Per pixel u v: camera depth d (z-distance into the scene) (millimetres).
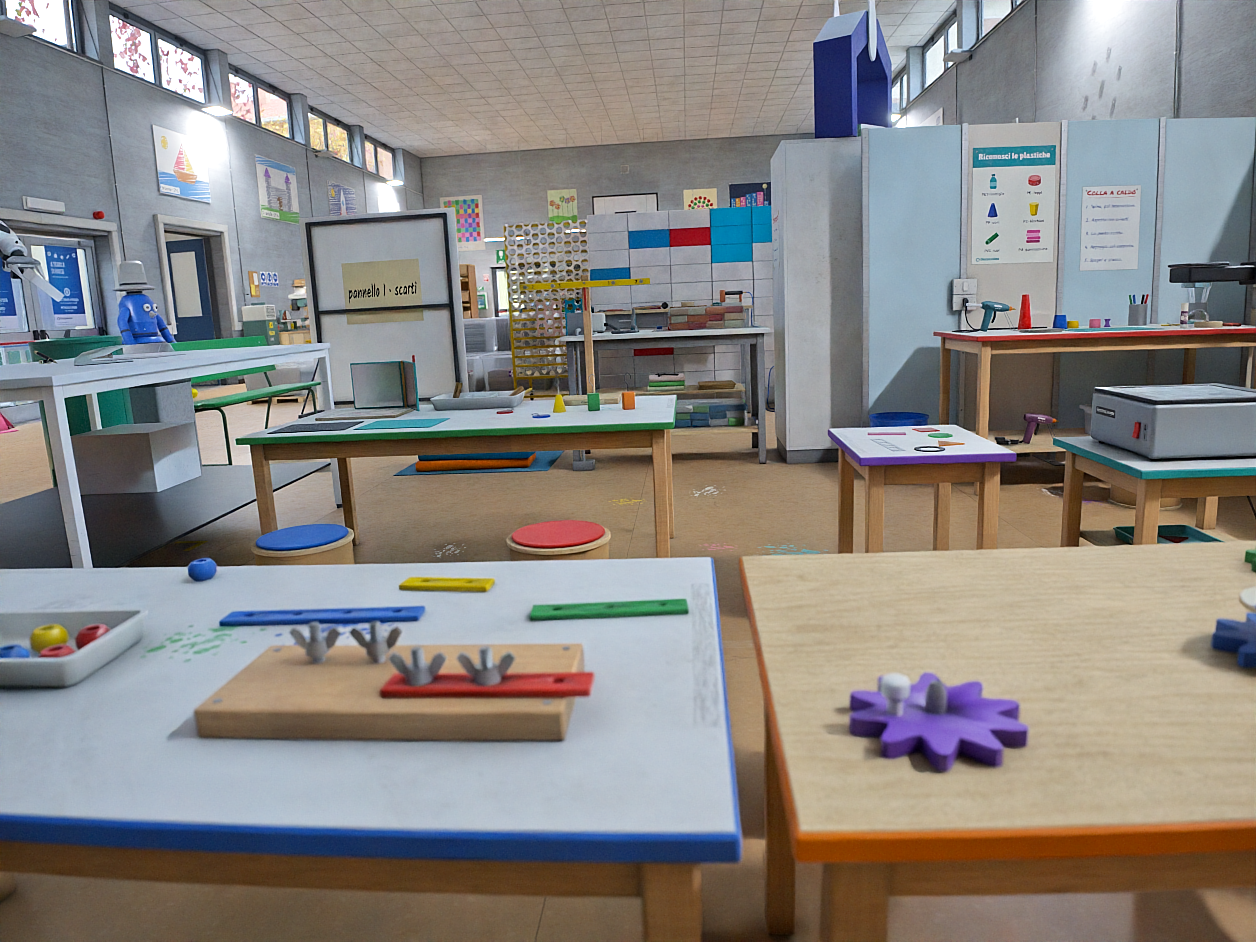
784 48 14580
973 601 924
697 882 581
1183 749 599
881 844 531
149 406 4738
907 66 14873
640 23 12949
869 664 780
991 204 4117
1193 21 6364
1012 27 10029
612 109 18628
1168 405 2038
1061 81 8800
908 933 1162
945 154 4090
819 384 4534
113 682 809
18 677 792
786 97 18166
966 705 660
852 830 535
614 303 7357
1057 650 784
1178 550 1058
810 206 4355
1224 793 541
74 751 674
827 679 753
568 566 1127
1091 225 4098
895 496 3766
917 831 531
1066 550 1085
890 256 4207
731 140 22370
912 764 607
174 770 641
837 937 580
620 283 2994
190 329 13223
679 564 1113
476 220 23291
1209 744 603
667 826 549
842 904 574
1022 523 3223
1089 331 3561
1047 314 4202
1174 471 1977
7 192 8642
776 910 1166
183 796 604
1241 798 534
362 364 3112
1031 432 3788
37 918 1247
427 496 4239
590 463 4710
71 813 584
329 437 2575
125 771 641
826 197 4340
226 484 3593
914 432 2451
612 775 614
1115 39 7603
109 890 1316
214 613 1000
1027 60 9652
